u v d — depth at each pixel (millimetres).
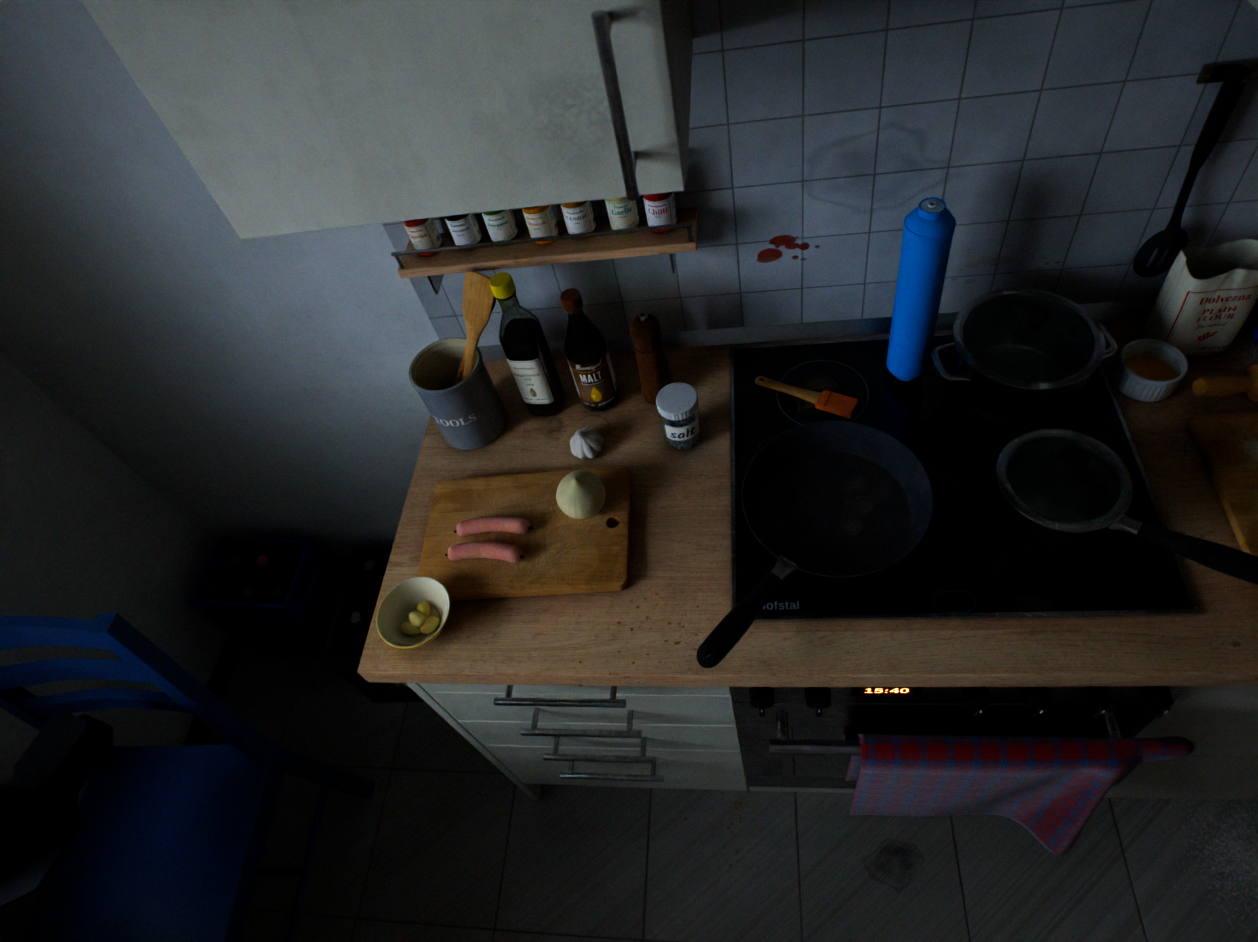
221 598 2028
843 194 1111
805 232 1169
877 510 1091
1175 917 1477
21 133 1129
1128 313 1233
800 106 1011
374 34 655
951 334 1270
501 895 1706
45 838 1173
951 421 1167
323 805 1690
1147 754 1026
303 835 1856
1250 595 940
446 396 1190
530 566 1122
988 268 1197
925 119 1012
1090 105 979
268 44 667
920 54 945
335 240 1254
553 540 1142
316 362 1498
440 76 681
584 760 1352
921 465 1070
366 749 1964
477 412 1240
